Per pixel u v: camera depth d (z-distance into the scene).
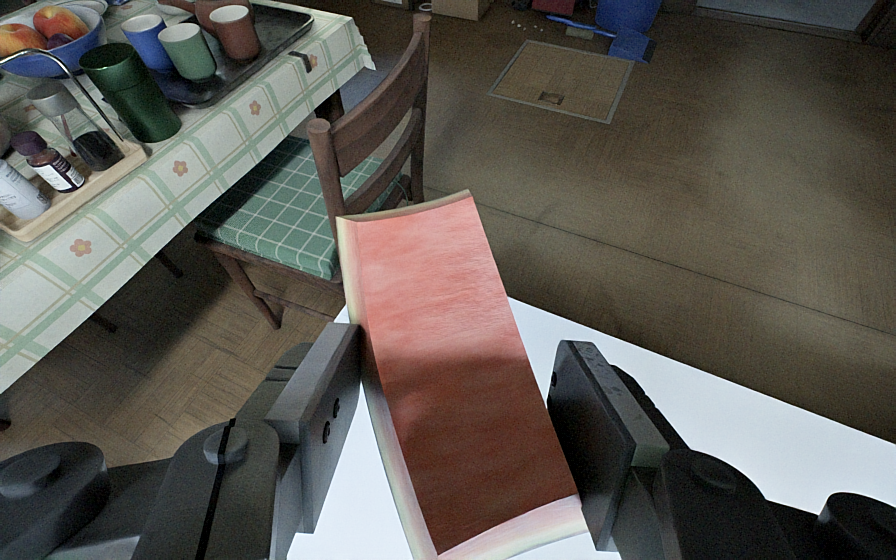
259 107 0.787
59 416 1.172
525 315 0.446
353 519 0.339
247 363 1.254
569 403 0.085
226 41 0.779
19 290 0.538
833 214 1.558
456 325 0.091
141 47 0.756
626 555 0.060
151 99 0.647
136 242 0.659
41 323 0.573
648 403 0.077
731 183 1.664
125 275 0.658
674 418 0.381
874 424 1.119
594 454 0.071
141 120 0.655
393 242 0.088
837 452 0.361
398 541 0.329
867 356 1.231
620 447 0.062
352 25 0.947
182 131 0.707
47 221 0.573
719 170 1.709
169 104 0.687
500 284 0.092
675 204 1.603
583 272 1.425
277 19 0.935
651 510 0.055
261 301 1.187
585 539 0.328
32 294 0.552
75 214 0.597
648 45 2.295
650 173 1.707
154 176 0.650
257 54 0.818
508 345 0.091
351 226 0.088
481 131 1.889
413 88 0.712
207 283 1.428
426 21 0.703
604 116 1.938
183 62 0.740
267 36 0.889
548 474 0.075
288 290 1.405
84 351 1.287
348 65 0.978
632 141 1.828
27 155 0.553
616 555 0.322
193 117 0.730
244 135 0.776
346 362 0.081
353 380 0.090
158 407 1.181
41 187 0.622
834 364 1.218
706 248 1.476
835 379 1.192
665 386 0.398
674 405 0.387
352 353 0.086
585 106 1.987
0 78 0.813
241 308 1.367
